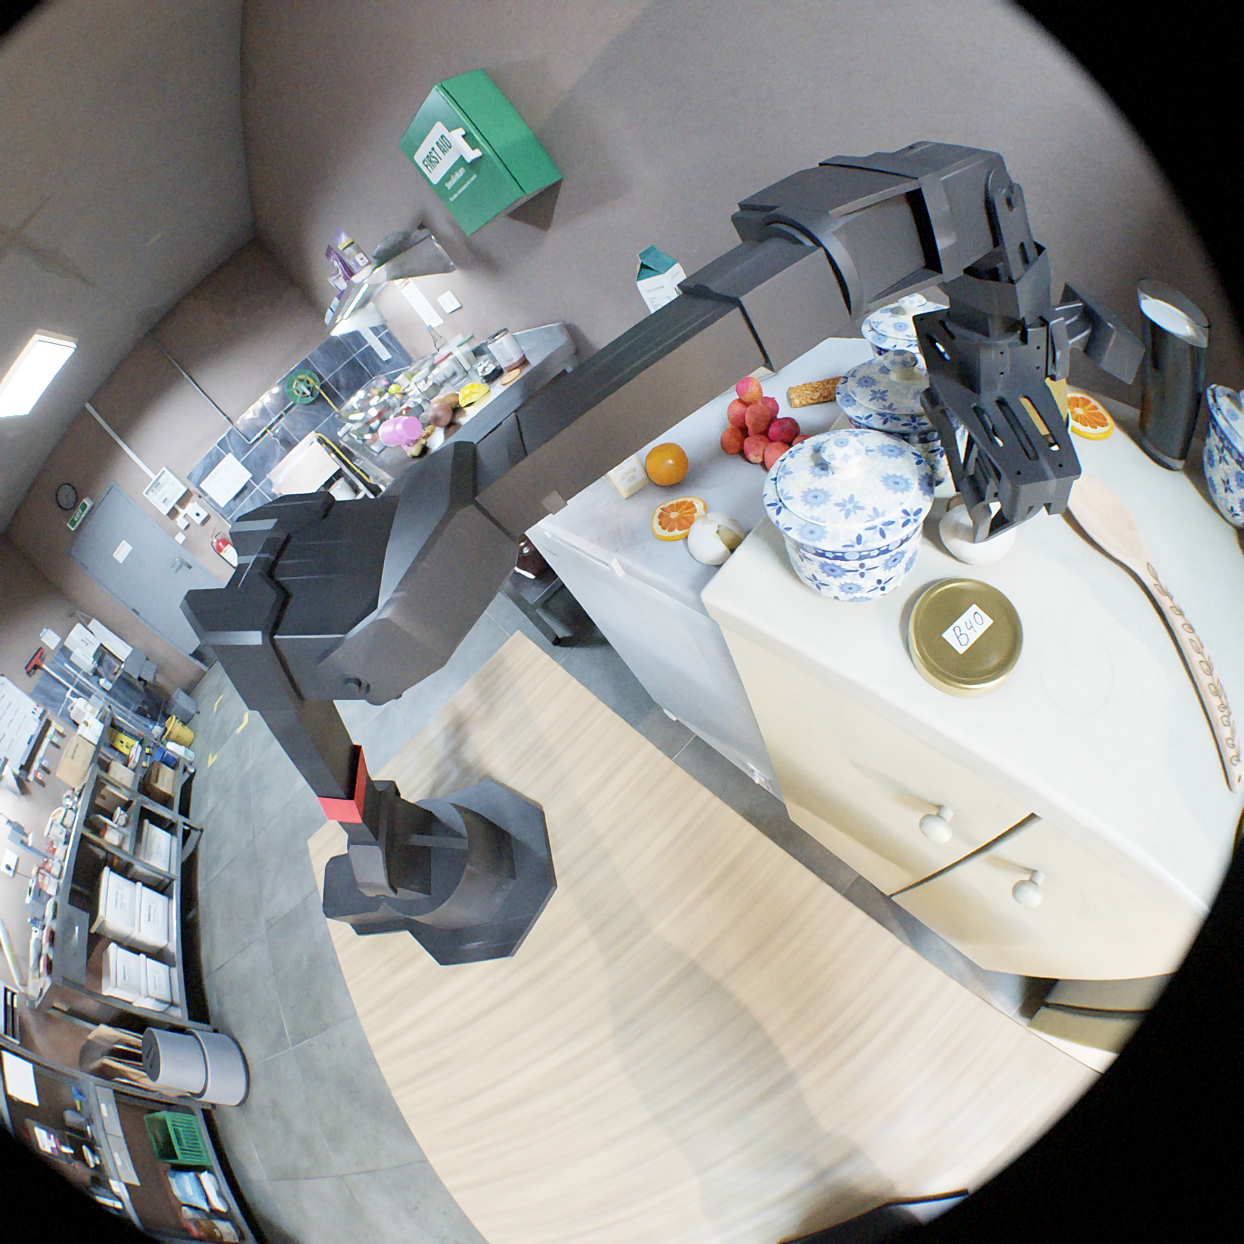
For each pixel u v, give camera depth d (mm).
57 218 828
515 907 374
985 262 94
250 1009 1187
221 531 3949
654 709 1342
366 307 2436
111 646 3417
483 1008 315
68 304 1465
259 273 3234
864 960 197
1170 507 94
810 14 180
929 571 244
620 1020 259
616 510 626
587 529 634
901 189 75
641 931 310
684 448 633
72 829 1393
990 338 115
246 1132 662
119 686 3072
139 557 3574
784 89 330
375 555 167
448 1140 207
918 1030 128
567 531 658
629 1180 132
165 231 1782
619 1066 227
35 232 761
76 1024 691
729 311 107
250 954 1417
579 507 681
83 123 485
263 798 2155
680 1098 184
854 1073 133
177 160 1227
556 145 718
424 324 2149
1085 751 110
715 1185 102
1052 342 96
